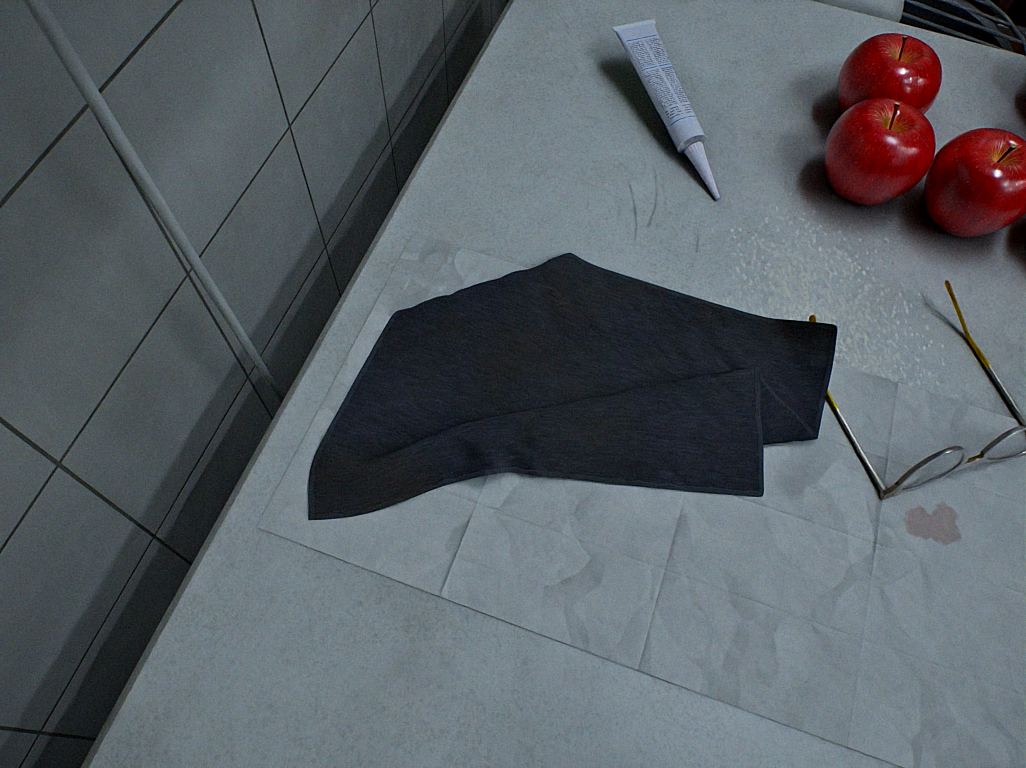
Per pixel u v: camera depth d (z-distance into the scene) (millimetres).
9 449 415
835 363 549
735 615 465
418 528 485
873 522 494
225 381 622
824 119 666
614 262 587
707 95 676
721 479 503
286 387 740
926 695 445
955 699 444
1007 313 575
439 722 433
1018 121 672
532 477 503
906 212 619
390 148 799
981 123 670
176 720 430
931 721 439
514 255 588
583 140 646
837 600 470
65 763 567
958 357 555
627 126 655
